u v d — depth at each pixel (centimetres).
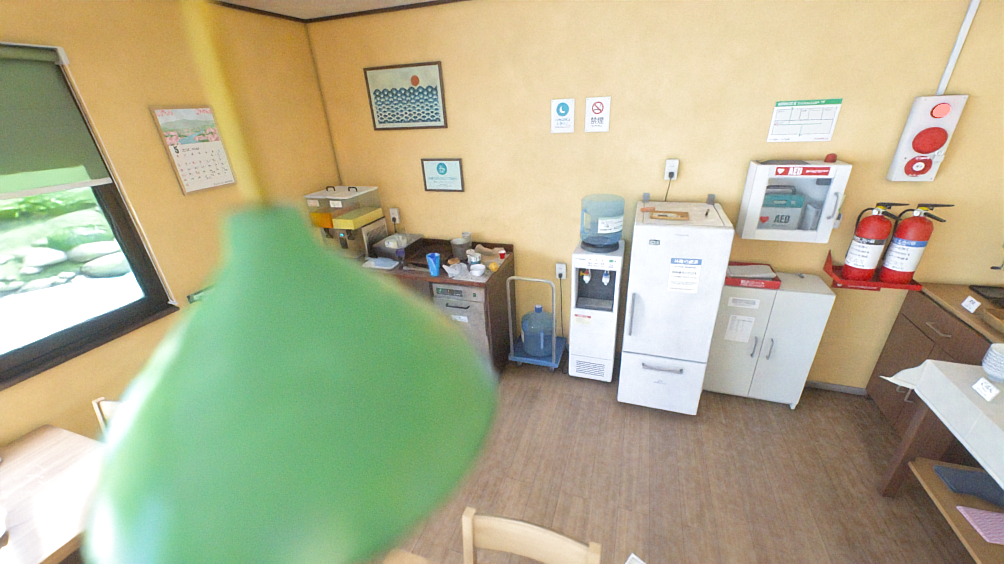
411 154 298.1
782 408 255.0
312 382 20.1
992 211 203.6
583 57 234.5
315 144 300.8
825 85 204.2
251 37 245.6
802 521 188.6
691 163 239.1
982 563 146.1
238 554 17.6
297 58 278.5
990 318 181.3
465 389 25.3
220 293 21.4
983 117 190.5
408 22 259.0
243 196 250.5
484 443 25.0
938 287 217.0
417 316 26.4
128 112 191.6
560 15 229.5
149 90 198.7
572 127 252.3
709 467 217.8
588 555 104.6
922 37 186.0
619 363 305.9
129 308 201.9
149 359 210.0
